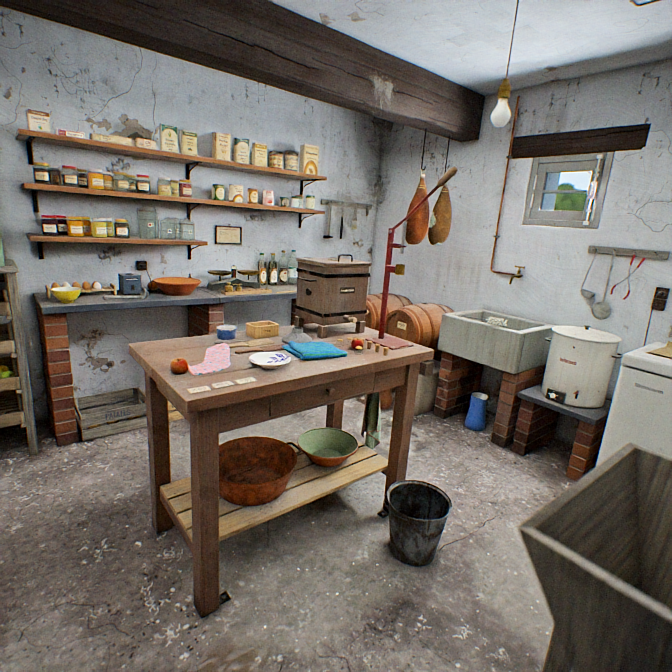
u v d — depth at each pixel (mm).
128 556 1724
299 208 3254
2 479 2146
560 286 2845
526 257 3004
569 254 2778
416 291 3823
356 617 1527
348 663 1366
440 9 1946
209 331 2885
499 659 1412
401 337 3246
